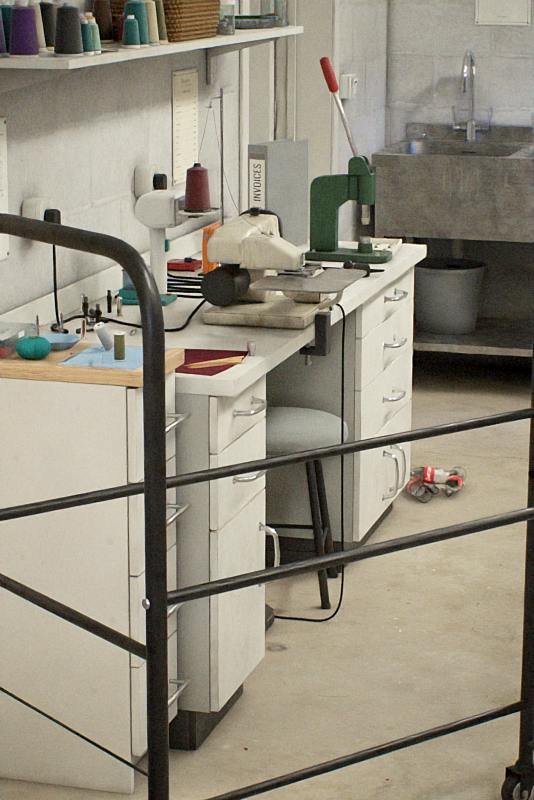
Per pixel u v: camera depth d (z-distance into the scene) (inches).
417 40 303.32
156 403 100.18
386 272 205.00
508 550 216.09
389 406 216.87
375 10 295.64
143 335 99.67
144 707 152.89
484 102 302.49
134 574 149.48
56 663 152.92
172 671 159.13
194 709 161.03
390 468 219.53
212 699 160.47
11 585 114.97
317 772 137.90
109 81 189.75
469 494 238.12
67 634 152.11
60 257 180.50
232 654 163.41
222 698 161.41
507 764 159.46
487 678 178.25
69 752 154.30
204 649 159.62
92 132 186.34
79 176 183.89
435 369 308.29
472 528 115.98
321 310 179.47
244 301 180.48
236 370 157.53
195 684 160.52
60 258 180.52
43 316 175.79
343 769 158.43
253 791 134.58
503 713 148.57
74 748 154.10
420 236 284.94
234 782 155.89
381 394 212.50
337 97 209.71
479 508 232.21
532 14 297.60
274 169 216.47
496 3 298.57
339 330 202.25
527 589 148.13
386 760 160.21
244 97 231.55
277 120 275.57
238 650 165.07
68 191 181.47
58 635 152.34
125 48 170.93
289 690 175.25
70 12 157.27
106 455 147.94
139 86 197.99
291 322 174.03
